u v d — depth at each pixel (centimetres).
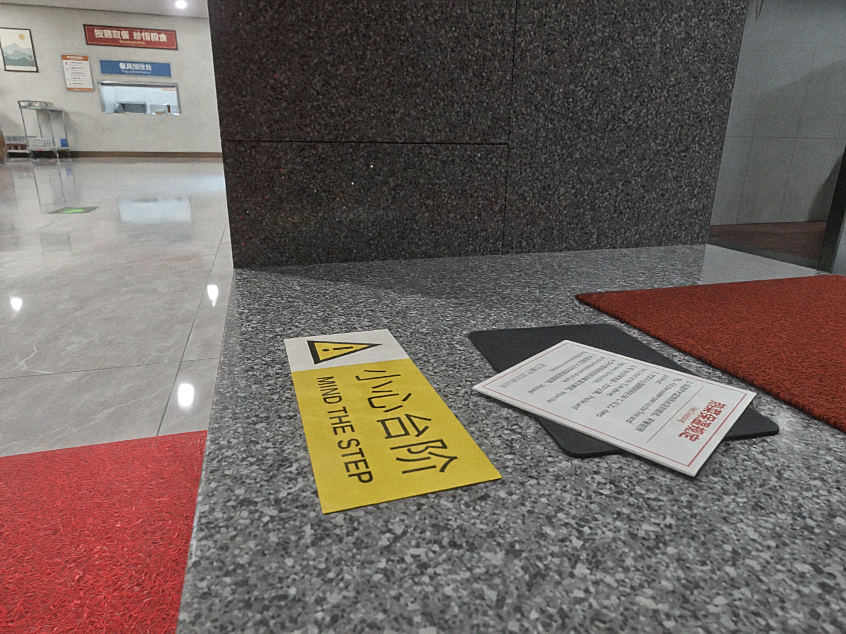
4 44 942.7
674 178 100.4
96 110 1011.9
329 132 79.9
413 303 65.0
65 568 52.2
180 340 112.4
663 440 34.8
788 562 25.5
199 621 22.0
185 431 77.8
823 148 291.5
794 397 40.8
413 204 87.0
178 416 81.9
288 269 80.9
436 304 64.8
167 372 97.1
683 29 92.0
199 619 22.1
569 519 28.2
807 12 263.2
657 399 40.3
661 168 98.9
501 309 63.2
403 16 78.2
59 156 1014.9
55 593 49.3
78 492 63.3
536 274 80.1
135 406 84.7
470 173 88.3
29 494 62.8
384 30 78.0
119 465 68.6
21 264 175.7
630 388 42.1
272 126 77.4
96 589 49.8
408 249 89.0
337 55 77.2
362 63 78.5
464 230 91.0
